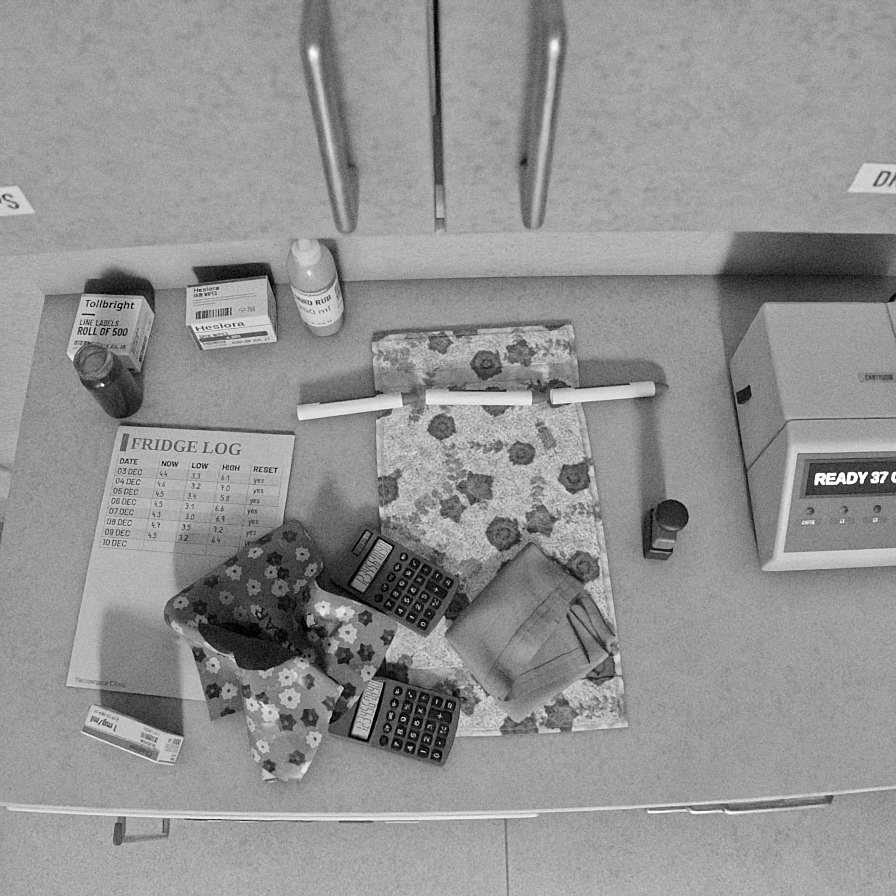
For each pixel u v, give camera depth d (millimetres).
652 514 923
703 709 874
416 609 903
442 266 1047
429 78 356
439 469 973
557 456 977
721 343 1033
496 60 346
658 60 346
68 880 1620
